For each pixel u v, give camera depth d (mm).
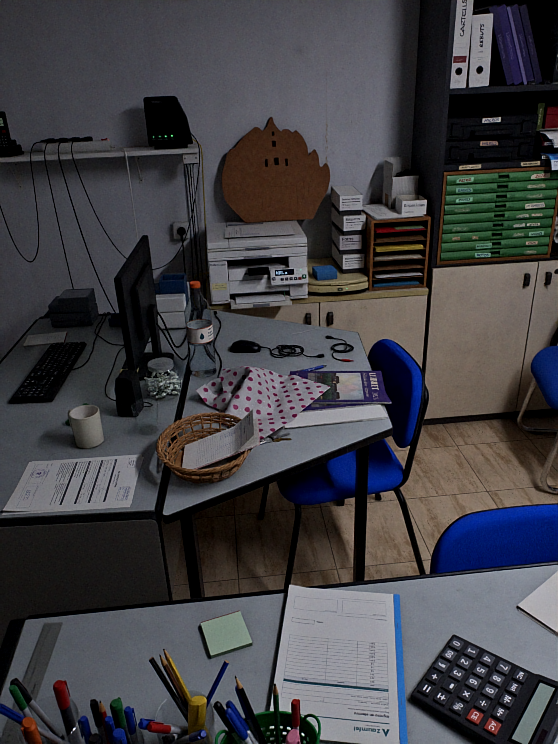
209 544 2399
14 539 1418
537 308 2861
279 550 2355
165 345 2299
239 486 1502
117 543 1434
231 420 1677
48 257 2940
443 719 946
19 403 1929
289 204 2850
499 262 2763
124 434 1739
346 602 1155
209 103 2717
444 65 2404
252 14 2585
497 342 2918
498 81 2536
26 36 2539
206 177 2852
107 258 2970
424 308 2804
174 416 1821
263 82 2702
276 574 2244
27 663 1069
